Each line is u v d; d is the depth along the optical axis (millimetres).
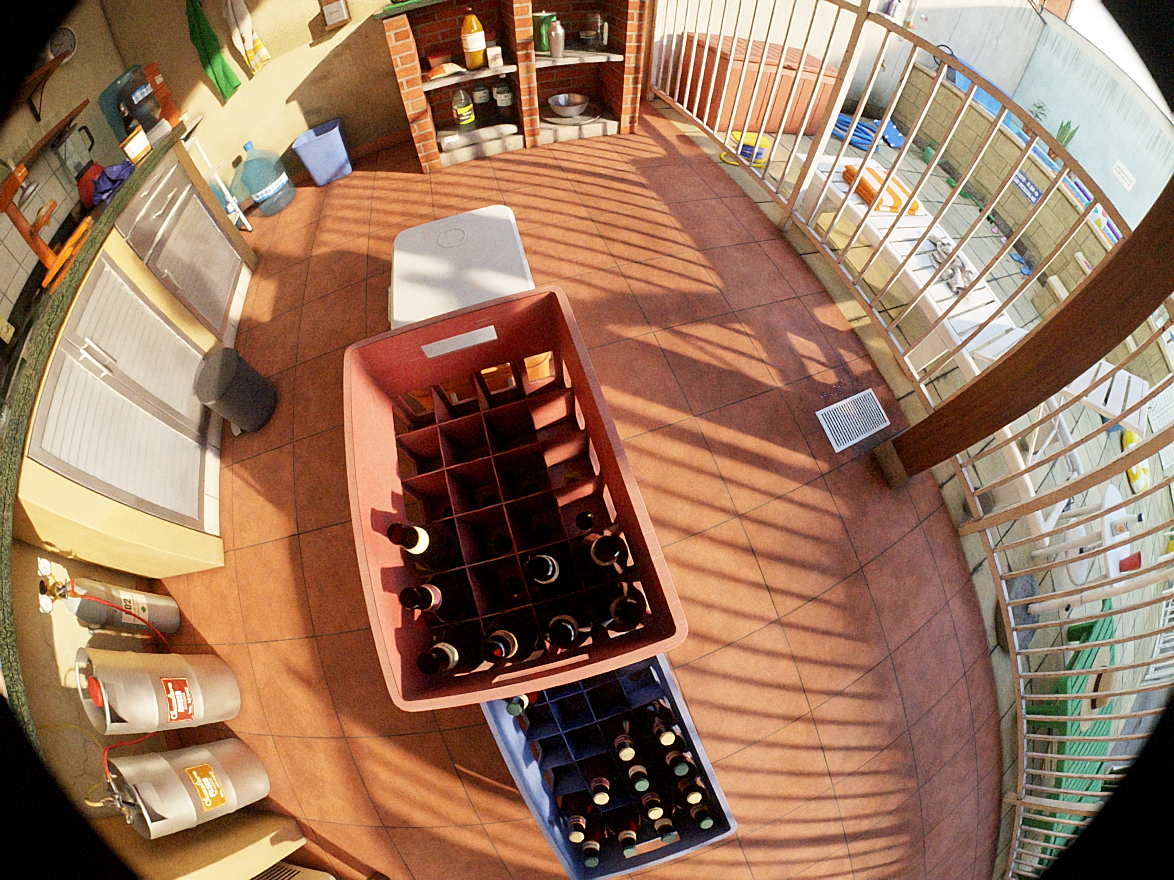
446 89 1652
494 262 930
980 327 789
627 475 461
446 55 1385
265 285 1446
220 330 1184
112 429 558
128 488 583
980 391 670
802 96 1799
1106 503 549
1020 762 408
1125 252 189
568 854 452
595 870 425
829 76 1660
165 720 389
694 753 590
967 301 1068
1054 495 574
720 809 505
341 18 1053
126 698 295
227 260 1262
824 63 909
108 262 534
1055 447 1104
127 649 553
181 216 907
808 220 1393
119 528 505
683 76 1953
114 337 588
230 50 884
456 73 1382
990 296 1102
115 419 575
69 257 378
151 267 753
